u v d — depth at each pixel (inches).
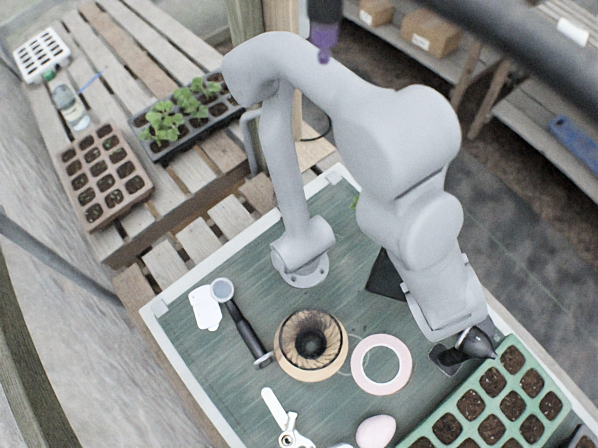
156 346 28.61
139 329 29.25
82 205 32.28
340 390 25.87
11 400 12.96
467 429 22.00
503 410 22.48
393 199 10.29
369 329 27.84
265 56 12.27
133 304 30.24
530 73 4.11
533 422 21.87
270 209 34.09
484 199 69.76
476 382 23.40
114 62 45.86
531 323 58.22
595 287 60.51
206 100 37.69
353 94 9.81
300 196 21.70
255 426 24.81
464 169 73.02
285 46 11.55
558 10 52.97
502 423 22.11
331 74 10.48
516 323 28.62
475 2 4.05
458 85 69.59
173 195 35.10
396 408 25.11
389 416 23.68
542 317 58.62
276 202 34.41
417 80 85.81
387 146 8.44
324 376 25.21
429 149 8.88
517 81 82.58
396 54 90.66
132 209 34.55
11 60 56.07
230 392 25.93
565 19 51.26
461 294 13.74
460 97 71.63
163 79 43.23
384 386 25.67
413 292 13.81
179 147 35.28
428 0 4.55
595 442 20.52
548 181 71.91
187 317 28.53
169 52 45.91
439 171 10.43
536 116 68.06
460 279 13.13
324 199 33.07
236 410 25.33
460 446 21.63
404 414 24.89
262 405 25.49
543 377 23.20
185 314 28.64
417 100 8.95
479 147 76.01
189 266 54.71
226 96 37.70
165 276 31.36
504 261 63.67
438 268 11.89
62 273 26.74
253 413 25.23
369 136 8.65
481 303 14.83
